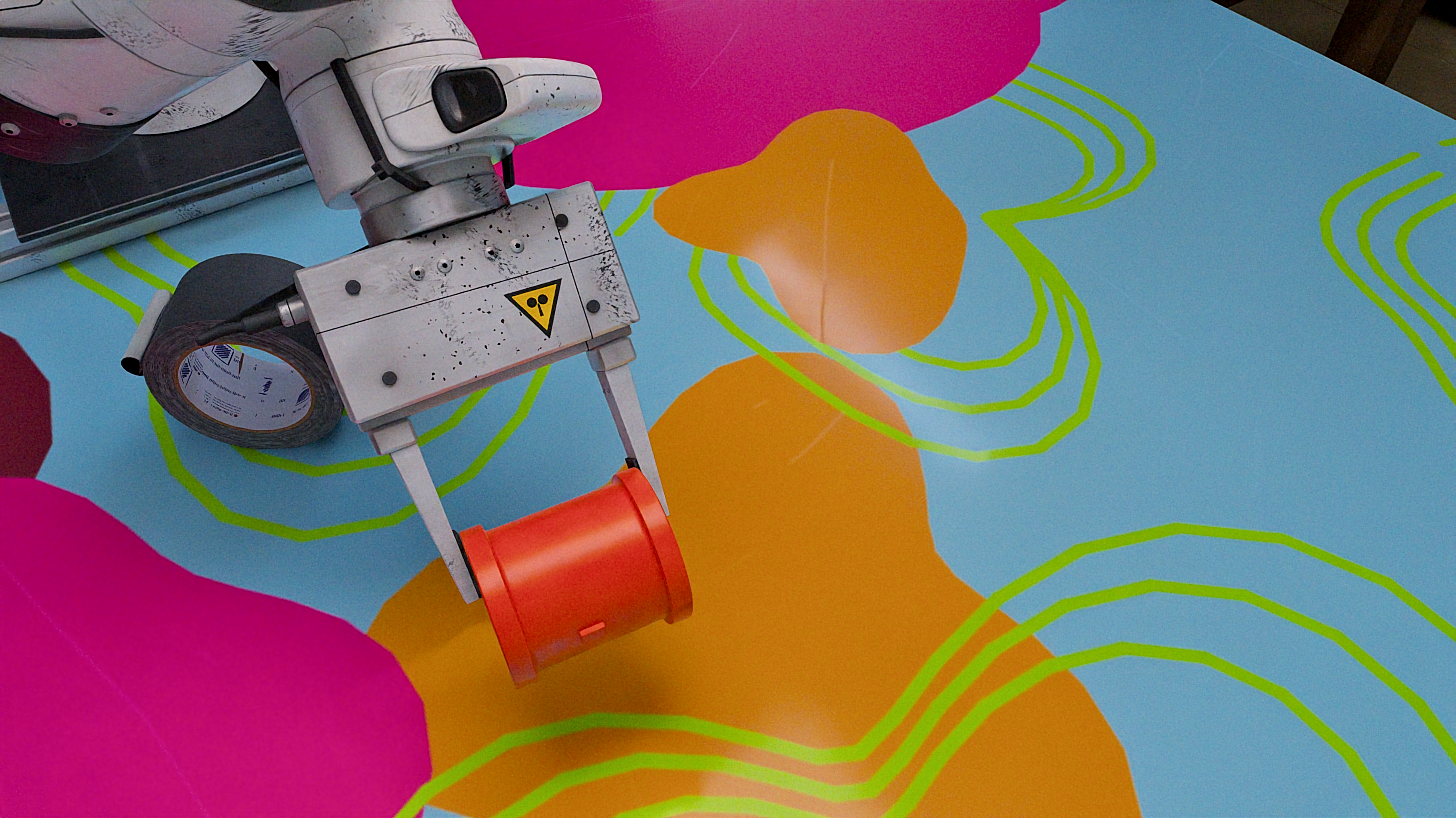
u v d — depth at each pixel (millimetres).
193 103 845
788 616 597
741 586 610
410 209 444
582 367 732
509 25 1064
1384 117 946
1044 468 670
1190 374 727
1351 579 613
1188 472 668
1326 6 2926
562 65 435
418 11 438
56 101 388
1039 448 681
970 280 795
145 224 826
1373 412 702
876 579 613
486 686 567
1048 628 591
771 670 574
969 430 692
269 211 854
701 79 992
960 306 775
